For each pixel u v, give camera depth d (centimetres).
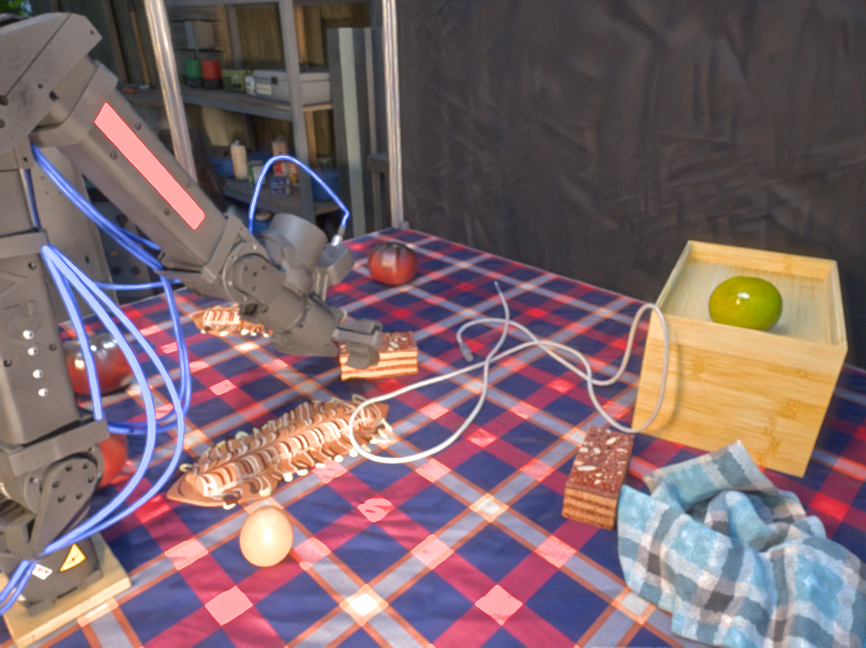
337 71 214.0
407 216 136.9
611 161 96.5
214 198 218.9
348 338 69.5
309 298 66.8
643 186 93.9
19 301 40.1
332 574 51.3
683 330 61.4
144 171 46.0
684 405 64.6
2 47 34.7
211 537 55.2
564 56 96.5
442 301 101.2
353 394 76.1
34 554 44.2
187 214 50.2
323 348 72.8
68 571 47.1
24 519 44.5
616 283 103.9
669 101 86.9
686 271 78.2
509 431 69.0
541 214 110.2
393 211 135.8
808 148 76.6
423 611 48.0
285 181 266.4
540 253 113.3
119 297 182.5
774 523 50.1
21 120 36.3
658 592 48.8
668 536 49.1
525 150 107.6
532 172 108.2
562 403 74.0
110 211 169.5
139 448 66.8
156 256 173.1
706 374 62.1
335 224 320.4
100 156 42.9
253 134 350.3
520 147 108.0
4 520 46.5
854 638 42.7
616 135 94.5
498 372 80.6
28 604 46.5
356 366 70.1
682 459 64.4
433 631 46.5
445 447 66.5
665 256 95.6
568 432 68.7
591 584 50.2
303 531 55.7
